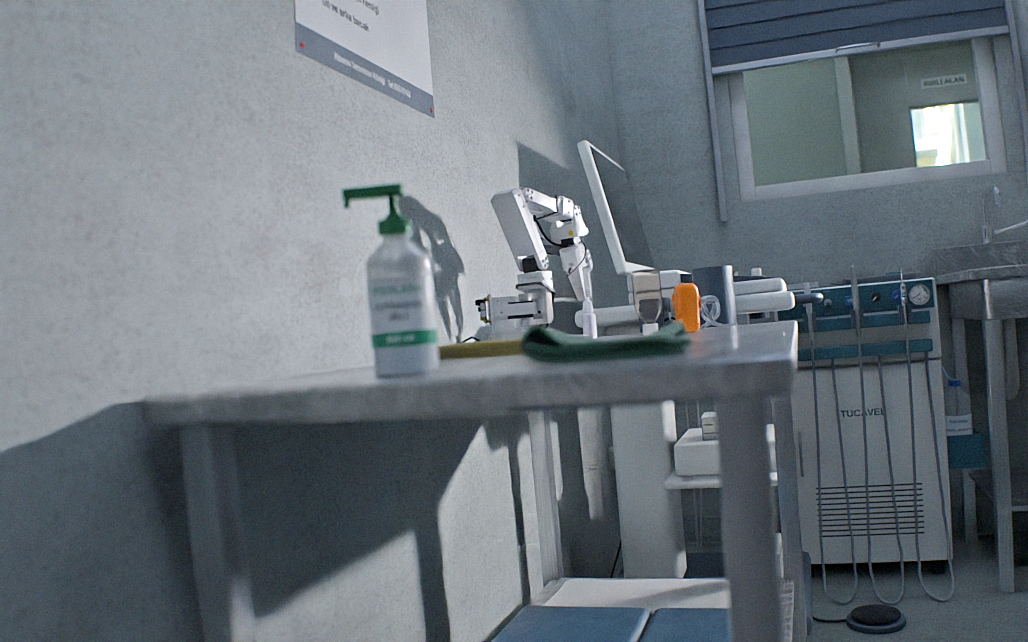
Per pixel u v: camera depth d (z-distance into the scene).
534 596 1.705
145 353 0.745
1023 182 2.571
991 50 2.618
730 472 0.580
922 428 2.273
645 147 2.962
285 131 0.995
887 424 2.273
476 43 1.663
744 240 2.859
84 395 0.671
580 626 1.216
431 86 1.426
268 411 0.673
